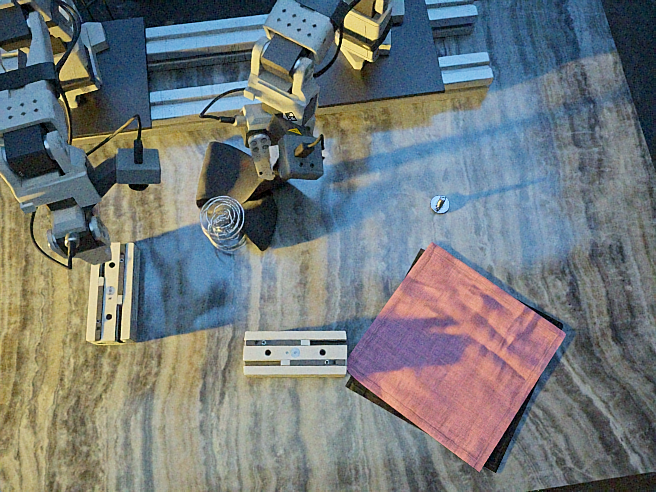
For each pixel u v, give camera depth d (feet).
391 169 2.695
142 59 2.667
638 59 5.815
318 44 1.806
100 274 2.484
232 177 2.661
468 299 2.526
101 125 2.576
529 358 2.459
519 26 2.908
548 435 2.384
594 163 2.711
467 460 2.348
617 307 2.529
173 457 2.350
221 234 2.605
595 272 2.570
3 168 1.633
